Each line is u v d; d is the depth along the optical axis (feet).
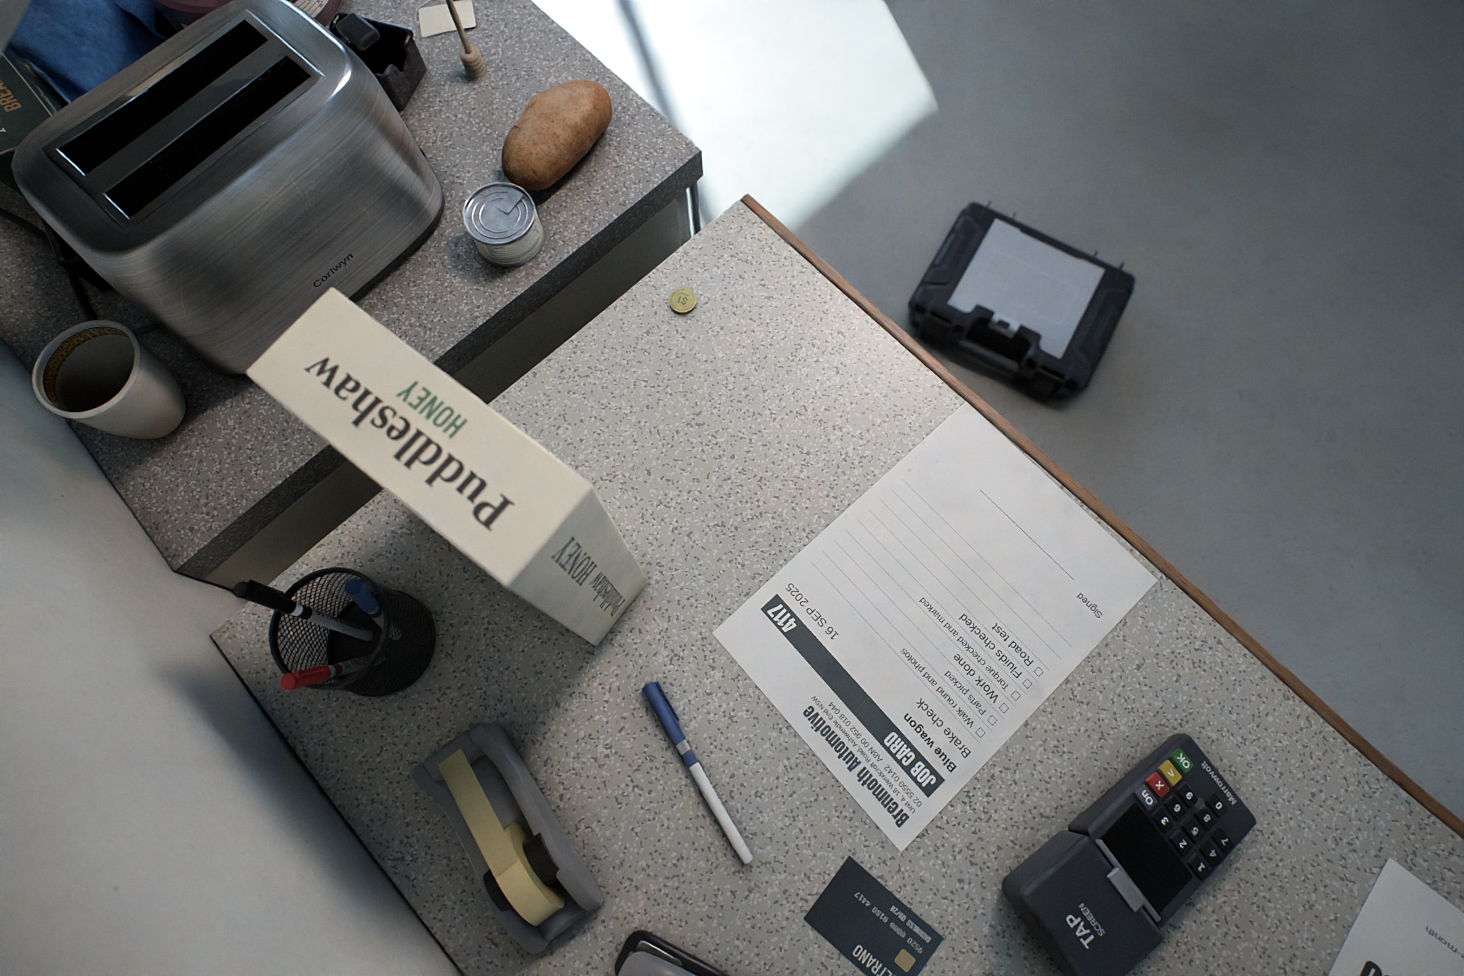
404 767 2.107
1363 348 5.856
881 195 6.240
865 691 2.171
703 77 6.582
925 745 2.130
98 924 1.214
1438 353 5.848
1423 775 4.940
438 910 2.001
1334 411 5.698
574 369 2.466
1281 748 2.133
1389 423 5.672
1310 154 6.393
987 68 6.627
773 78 6.583
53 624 1.647
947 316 5.551
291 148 2.078
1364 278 6.041
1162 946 1.984
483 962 1.966
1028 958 1.976
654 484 2.352
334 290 1.546
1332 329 5.902
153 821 1.450
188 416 2.480
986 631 2.224
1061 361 5.434
